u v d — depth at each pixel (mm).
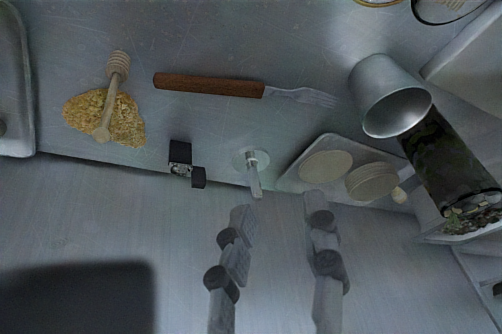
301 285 447
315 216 147
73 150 376
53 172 371
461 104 413
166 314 335
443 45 328
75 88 305
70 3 242
